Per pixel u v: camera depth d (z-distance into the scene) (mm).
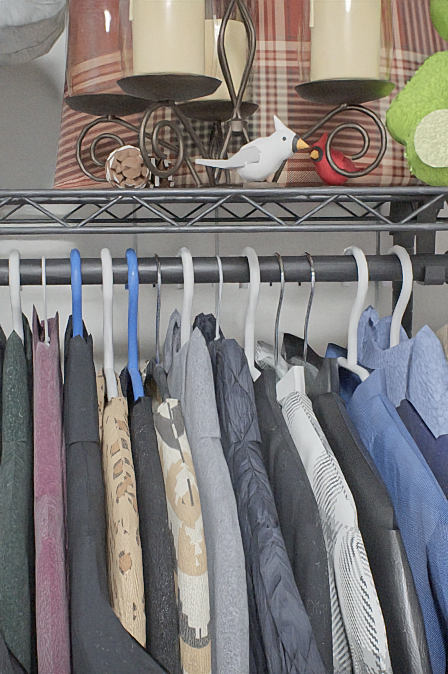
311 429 665
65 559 650
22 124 998
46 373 662
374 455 700
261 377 715
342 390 854
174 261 752
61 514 609
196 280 755
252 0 791
